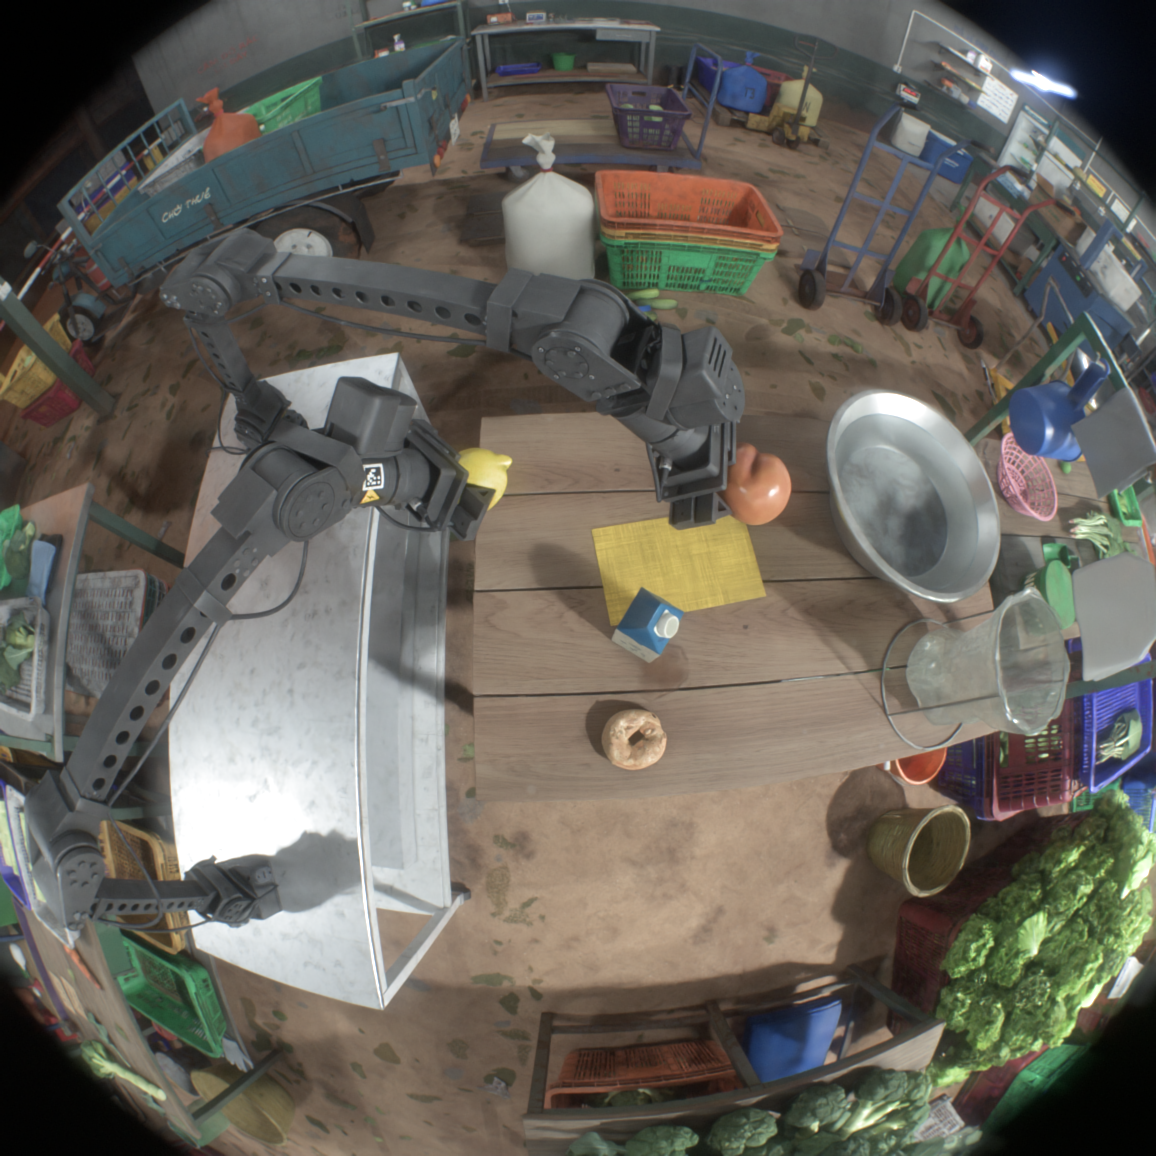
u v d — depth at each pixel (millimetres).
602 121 2097
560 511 818
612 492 837
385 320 1862
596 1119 591
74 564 747
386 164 1267
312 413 875
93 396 1648
